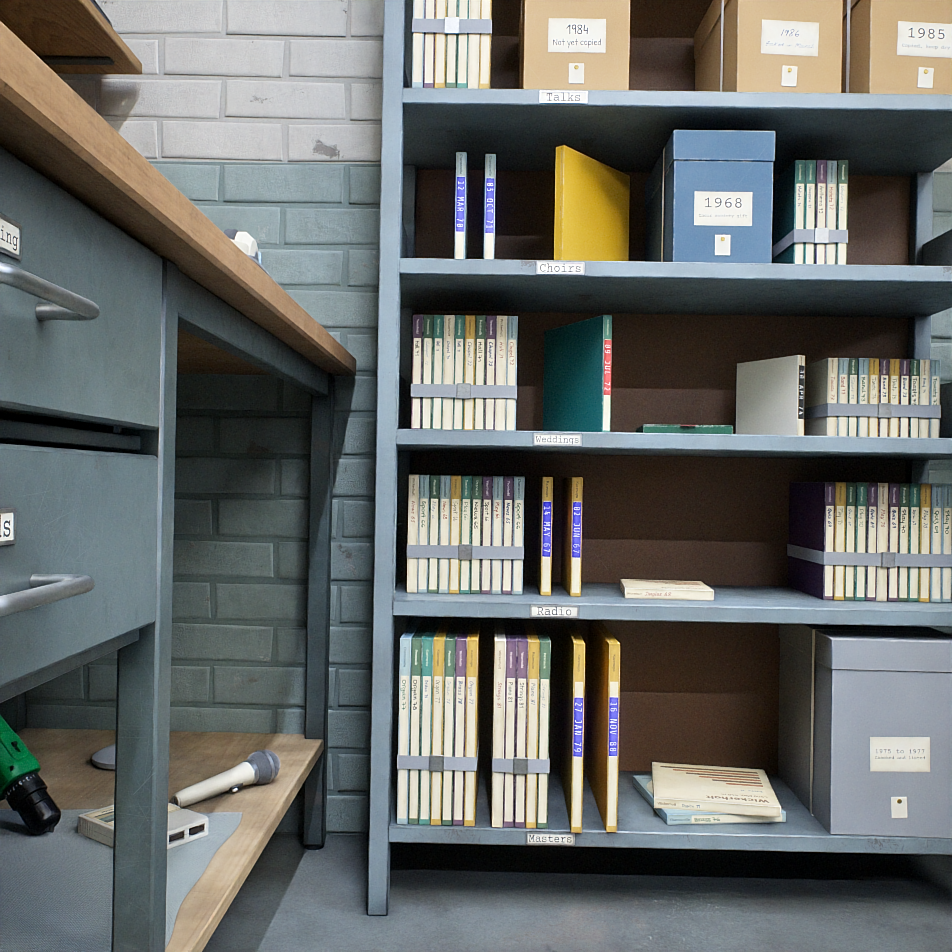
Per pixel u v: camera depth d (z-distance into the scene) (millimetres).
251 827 1195
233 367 1555
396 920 1356
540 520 1519
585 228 1462
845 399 1504
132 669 772
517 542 1461
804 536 1560
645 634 1657
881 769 1367
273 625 1682
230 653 1680
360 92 1682
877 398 1504
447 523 1460
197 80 1689
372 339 1680
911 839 1361
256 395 1681
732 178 1389
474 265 1373
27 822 1141
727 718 1654
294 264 1683
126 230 696
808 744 1477
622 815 1433
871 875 1543
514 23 1666
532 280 1403
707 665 1655
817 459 1655
